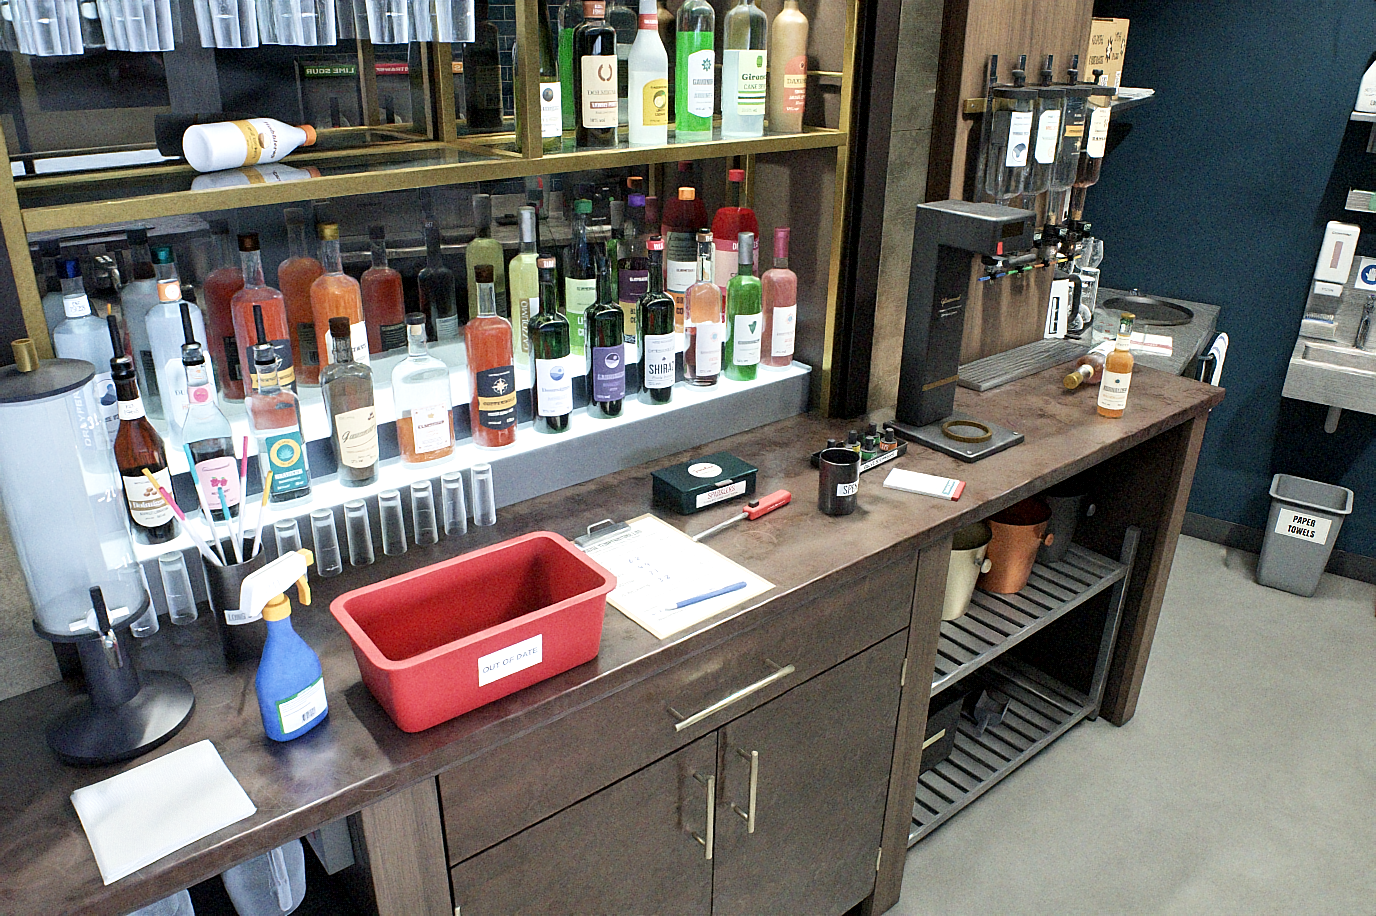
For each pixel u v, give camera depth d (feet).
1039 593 8.142
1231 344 11.646
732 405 6.797
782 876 6.130
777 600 5.001
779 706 5.493
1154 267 11.860
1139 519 8.528
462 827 4.275
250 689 4.244
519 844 4.537
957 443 6.672
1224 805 8.247
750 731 5.396
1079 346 8.699
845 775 6.205
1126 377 7.127
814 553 5.399
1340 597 11.298
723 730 5.238
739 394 6.806
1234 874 7.554
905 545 5.587
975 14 7.009
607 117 5.558
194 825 3.489
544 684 4.319
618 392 6.166
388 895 4.132
